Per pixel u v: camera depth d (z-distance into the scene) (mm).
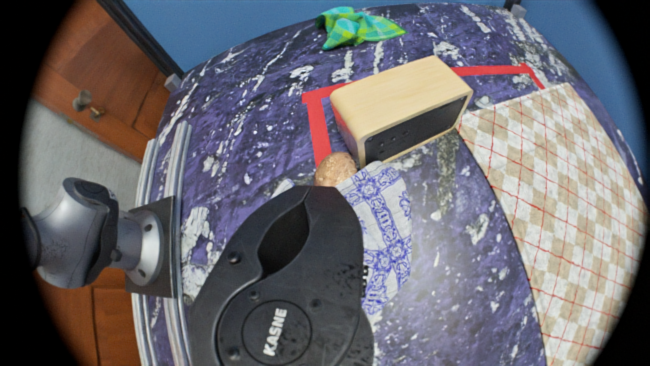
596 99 186
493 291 148
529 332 120
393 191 184
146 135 670
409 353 144
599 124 167
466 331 140
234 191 236
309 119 254
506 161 187
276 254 104
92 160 466
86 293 324
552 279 130
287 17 347
